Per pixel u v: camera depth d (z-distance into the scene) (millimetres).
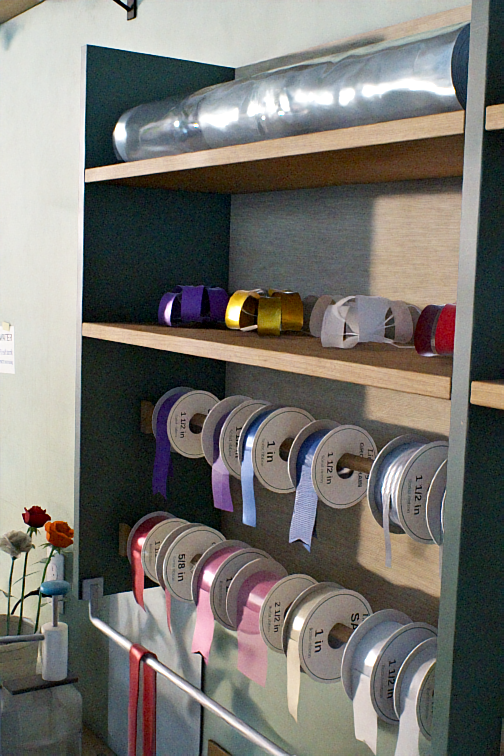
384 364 847
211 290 1271
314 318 1076
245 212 1398
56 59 1969
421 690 869
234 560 1160
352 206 1203
